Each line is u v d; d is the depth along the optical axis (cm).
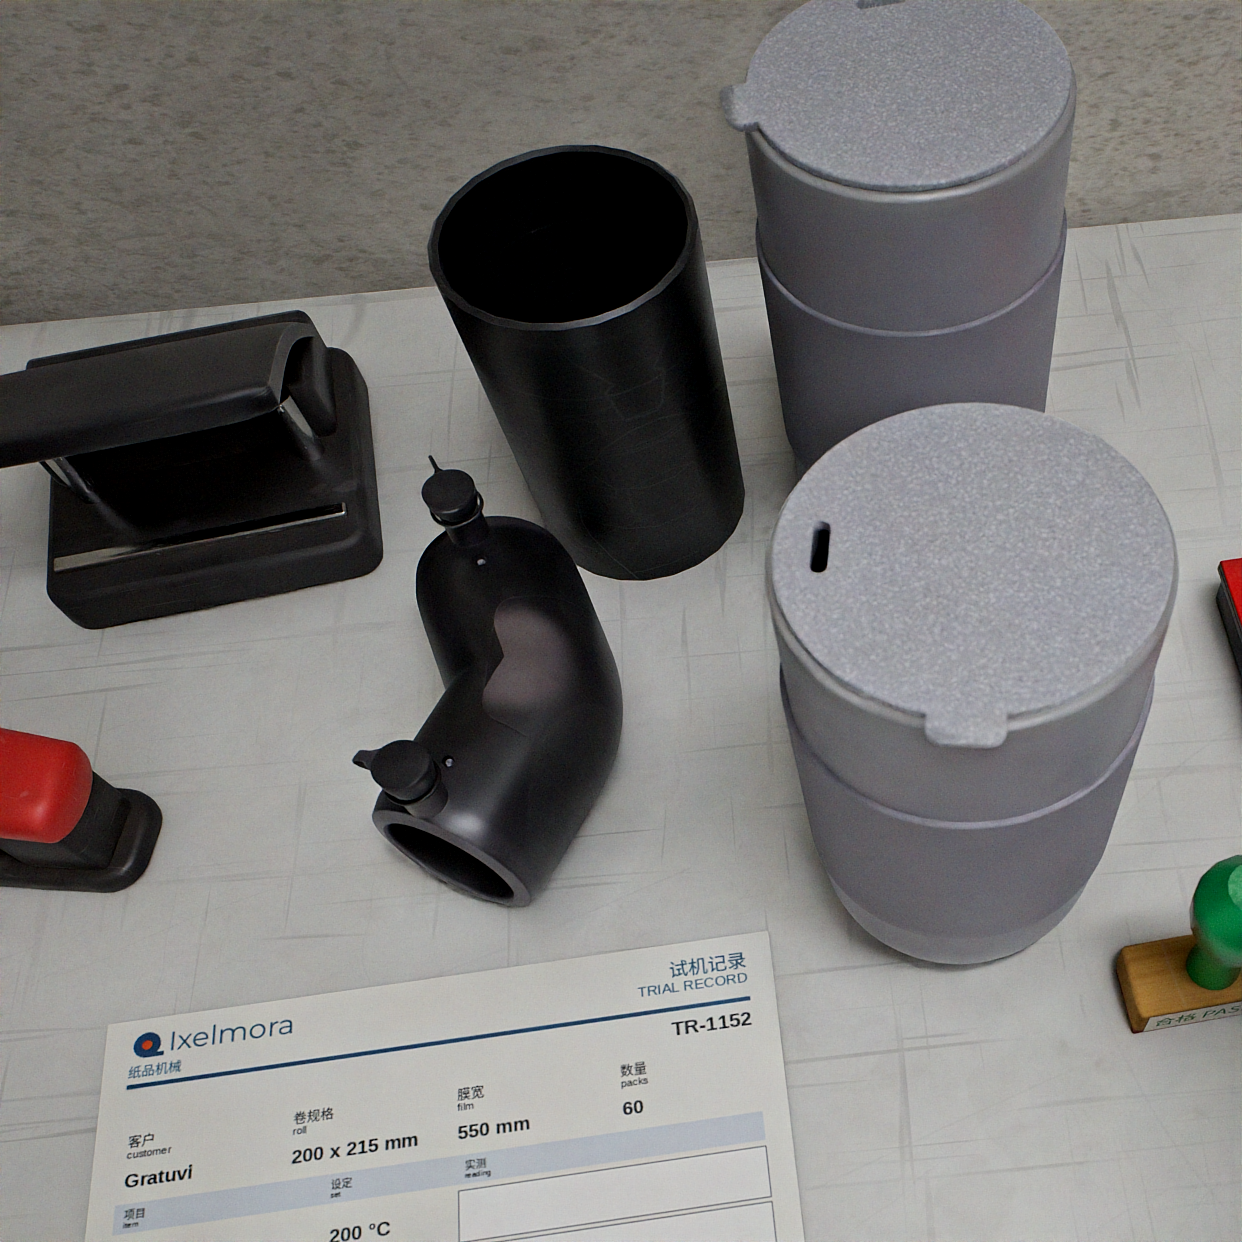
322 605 40.8
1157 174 46.0
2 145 41.2
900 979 35.0
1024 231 29.5
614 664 35.8
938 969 35.1
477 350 33.1
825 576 23.2
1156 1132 33.1
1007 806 25.0
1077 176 45.7
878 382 32.3
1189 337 44.2
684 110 42.2
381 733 38.8
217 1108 34.0
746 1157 33.1
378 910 36.4
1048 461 24.1
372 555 40.7
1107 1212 32.3
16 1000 35.6
